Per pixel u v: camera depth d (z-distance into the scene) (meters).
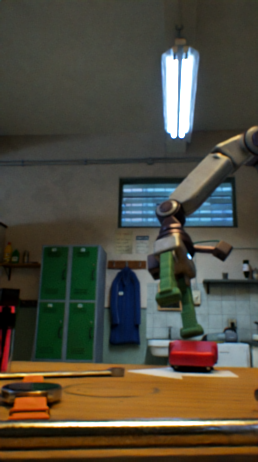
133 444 0.165
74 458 0.168
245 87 3.935
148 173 4.715
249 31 3.198
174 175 4.679
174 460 0.168
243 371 0.540
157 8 2.986
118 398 0.314
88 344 3.810
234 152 0.774
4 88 4.028
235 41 3.311
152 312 4.281
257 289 4.248
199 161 4.670
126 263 4.370
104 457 0.170
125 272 4.355
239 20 3.086
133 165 4.759
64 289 3.971
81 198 4.706
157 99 4.170
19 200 4.769
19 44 3.395
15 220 4.706
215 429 0.171
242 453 0.180
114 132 4.891
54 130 4.869
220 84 3.895
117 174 4.746
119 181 4.787
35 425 0.164
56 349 3.824
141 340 4.222
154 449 0.183
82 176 4.779
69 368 0.536
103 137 4.892
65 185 4.768
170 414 0.259
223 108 4.315
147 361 4.161
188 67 2.686
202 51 3.438
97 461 0.165
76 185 4.755
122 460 0.167
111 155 4.819
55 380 0.413
